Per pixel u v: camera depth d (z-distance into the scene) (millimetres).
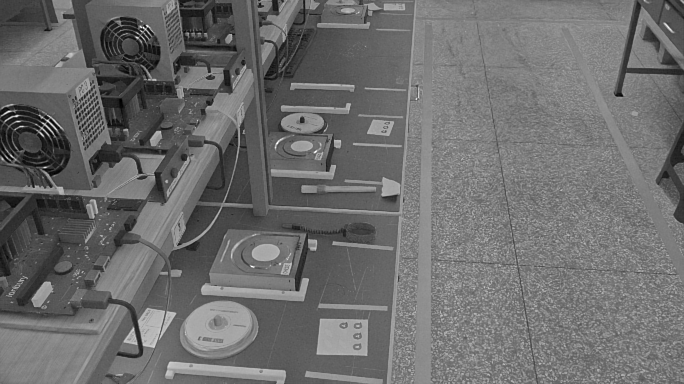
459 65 4271
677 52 4069
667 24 3071
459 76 4123
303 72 2213
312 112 1957
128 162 1014
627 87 3958
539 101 3810
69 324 722
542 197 2977
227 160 1729
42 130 915
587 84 4001
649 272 2535
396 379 2111
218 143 1112
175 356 1160
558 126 3549
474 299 2419
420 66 4264
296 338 1193
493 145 3382
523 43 4588
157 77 1245
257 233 1390
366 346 1174
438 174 3151
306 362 1145
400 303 2406
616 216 2847
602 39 4636
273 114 1952
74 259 798
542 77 4096
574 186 3050
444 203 2945
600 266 2568
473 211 2890
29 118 908
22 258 800
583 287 2468
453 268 2568
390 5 2806
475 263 2592
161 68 1234
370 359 1149
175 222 927
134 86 1088
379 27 2578
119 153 953
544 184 3067
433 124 3584
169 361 1150
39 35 4832
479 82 4043
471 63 4297
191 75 1293
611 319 2326
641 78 4066
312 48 2397
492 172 3161
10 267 786
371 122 1902
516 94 3893
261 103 1416
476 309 2375
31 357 693
